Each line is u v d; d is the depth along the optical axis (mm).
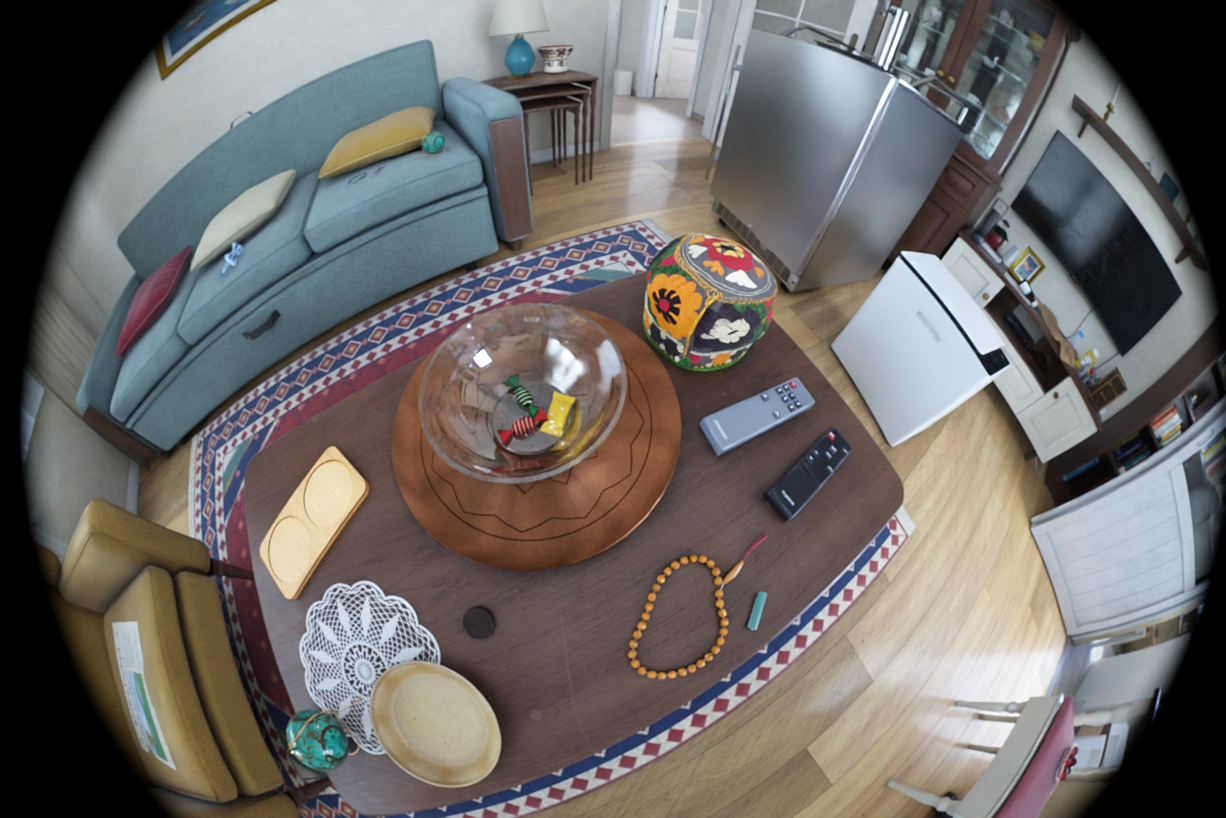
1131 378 450
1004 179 782
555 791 500
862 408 1041
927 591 761
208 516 633
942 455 988
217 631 332
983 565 795
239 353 726
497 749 232
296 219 667
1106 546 442
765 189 1047
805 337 1160
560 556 342
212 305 539
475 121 746
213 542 602
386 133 726
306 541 311
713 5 1381
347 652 267
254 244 610
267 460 352
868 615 734
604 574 347
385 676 246
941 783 421
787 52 625
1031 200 674
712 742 586
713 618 332
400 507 355
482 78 1084
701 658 311
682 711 617
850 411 468
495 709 269
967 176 784
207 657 263
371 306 1083
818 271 1139
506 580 334
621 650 311
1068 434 748
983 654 639
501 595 326
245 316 672
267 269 625
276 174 759
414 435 393
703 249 384
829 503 400
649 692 292
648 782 532
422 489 363
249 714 279
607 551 358
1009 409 1167
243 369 775
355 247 801
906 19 360
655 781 534
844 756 544
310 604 282
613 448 408
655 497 371
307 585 291
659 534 370
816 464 400
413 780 208
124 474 470
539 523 361
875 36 815
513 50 902
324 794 344
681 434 428
